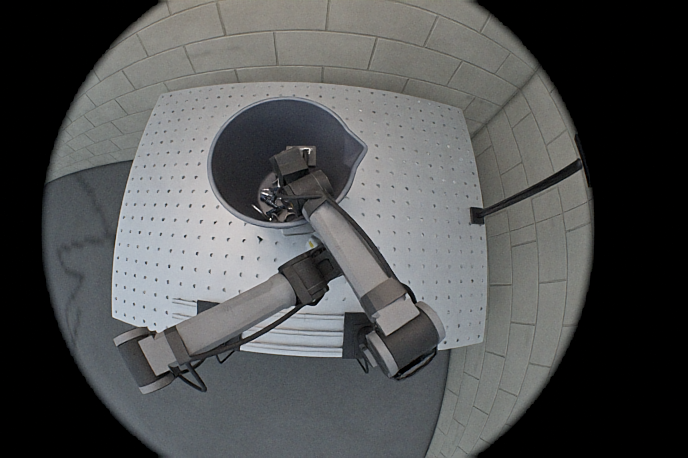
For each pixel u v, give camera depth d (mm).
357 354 615
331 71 946
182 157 746
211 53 784
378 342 247
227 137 494
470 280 702
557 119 540
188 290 659
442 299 686
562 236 621
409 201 746
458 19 518
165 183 724
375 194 745
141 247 675
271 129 581
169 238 687
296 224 434
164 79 874
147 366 209
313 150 506
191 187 725
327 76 980
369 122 801
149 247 677
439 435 1201
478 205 758
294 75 975
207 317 273
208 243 691
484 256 721
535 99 662
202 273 672
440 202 751
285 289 328
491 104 966
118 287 640
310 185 384
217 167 478
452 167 783
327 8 603
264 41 761
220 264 680
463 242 727
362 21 654
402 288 266
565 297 550
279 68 926
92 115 918
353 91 829
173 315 620
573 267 526
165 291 653
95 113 915
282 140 632
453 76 858
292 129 592
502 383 819
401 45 748
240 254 689
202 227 700
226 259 684
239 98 804
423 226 731
